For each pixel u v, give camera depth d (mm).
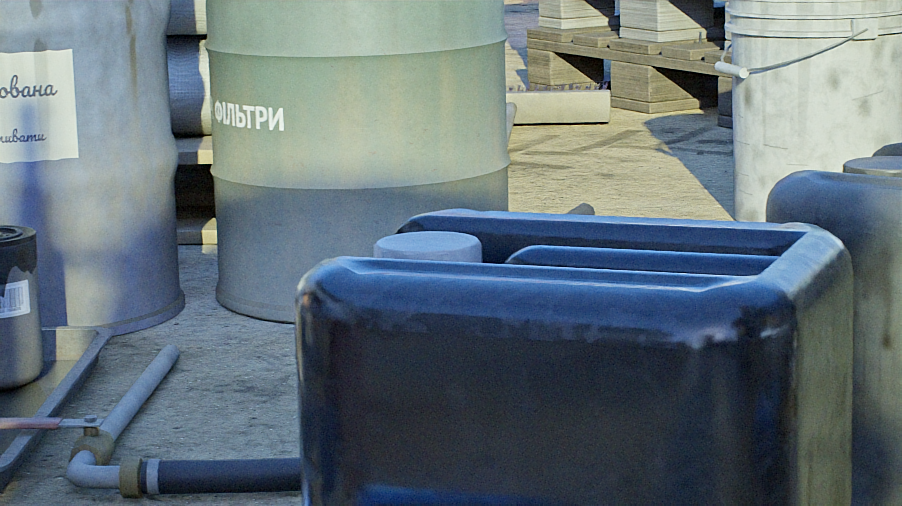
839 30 3224
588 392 1160
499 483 1188
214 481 2095
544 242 1347
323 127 2751
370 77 2736
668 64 4523
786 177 1496
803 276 1205
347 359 1207
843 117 3253
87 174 2717
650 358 1144
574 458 1169
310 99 2747
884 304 1425
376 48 2730
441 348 1185
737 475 1150
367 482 1216
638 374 1148
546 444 1174
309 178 2769
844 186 1454
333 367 1213
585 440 1165
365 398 1207
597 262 1263
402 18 2732
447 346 1184
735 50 3341
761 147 3309
